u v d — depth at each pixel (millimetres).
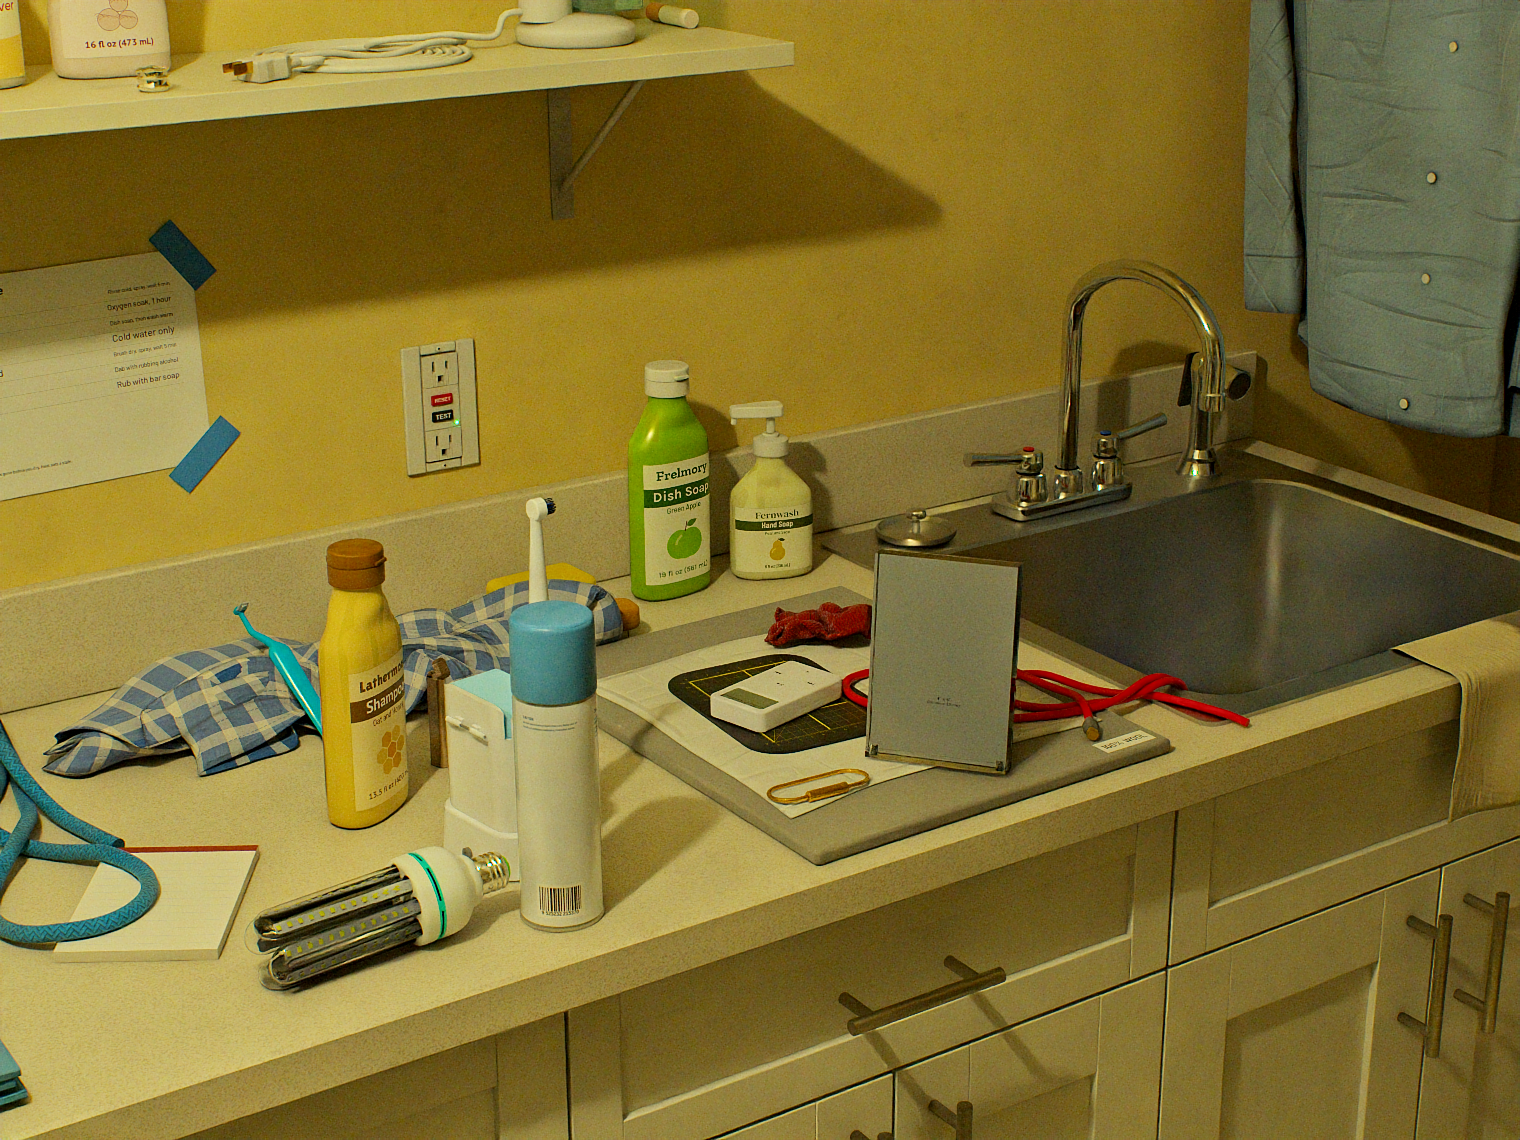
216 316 1927
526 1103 1559
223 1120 1402
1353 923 2010
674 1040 1627
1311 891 1966
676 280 2167
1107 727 1834
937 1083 1776
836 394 2308
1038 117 2354
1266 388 2647
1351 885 1994
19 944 1539
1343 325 2343
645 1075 1622
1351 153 2302
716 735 1819
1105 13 2365
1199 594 2467
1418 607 2347
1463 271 2225
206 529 1974
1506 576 2250
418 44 1821
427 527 2071
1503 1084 2221
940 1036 1764
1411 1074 2119
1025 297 2410
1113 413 2499
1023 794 1735
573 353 2127
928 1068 1766
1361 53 2270
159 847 1654
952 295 2355
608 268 2123
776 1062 1682
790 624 1976
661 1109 1628
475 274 2049
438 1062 1510
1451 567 2304
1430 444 2834
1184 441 2570
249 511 1992
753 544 2177
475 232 2038
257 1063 1404
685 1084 1644
